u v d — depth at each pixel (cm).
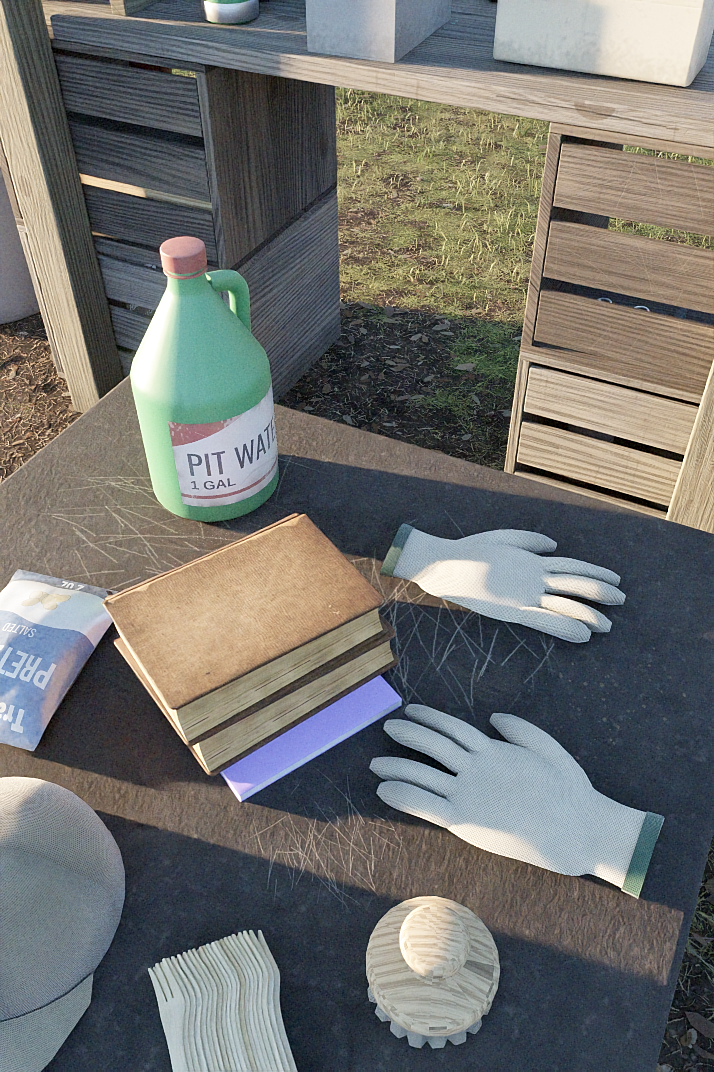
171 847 75.6
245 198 168.6
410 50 139.3
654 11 121.3
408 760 79.0
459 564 95.1
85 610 89.9
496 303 234.7
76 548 100.6
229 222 166.4
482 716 84.5
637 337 142.2
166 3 158.3
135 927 71.0
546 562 95.7
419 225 266.0
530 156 300.0
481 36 143.8
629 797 78.5
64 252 174.2
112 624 92.8
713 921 121.8
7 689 83.1
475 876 73.6
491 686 86.9
